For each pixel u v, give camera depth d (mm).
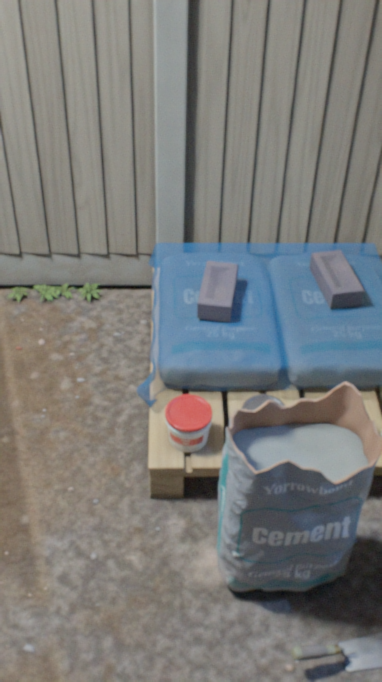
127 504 2222
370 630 1962
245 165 2624
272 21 2309
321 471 1670
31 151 2562
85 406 2495
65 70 2389
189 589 2031
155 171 2626
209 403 2325
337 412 1857
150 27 2304
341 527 1826
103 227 2771
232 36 2336
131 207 2719
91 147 2561
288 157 2615
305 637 1944
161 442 2209
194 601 2007
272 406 1820
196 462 2159
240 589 1986
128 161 2599
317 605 2008
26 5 2255
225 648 1917
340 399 1822
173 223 2744
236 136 2554
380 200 2738
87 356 2665
